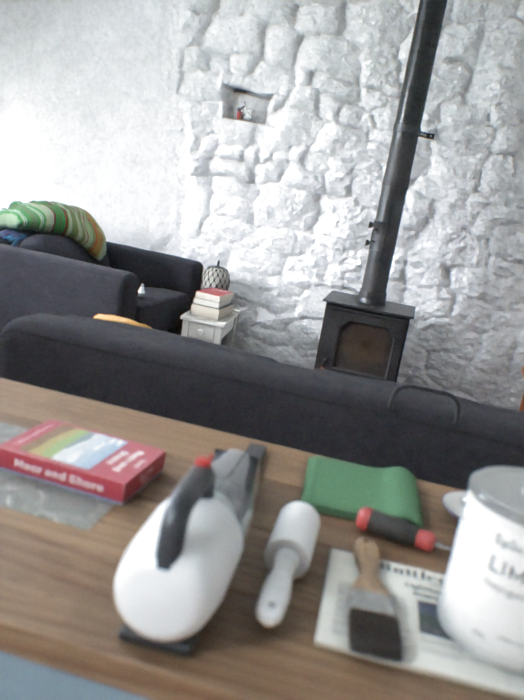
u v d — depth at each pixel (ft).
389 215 11.442
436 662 2.302
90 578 2.472
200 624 2.115
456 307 12.835
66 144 14.207
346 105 12.623
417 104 11.027
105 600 2.368
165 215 14.025
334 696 2.106
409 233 12.765
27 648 2.186
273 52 12.728
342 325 11.566
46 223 11.626
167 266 13.168
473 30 11.833
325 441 4.300
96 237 12.357
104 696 2.305
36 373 4.675
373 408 4.240
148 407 4.527
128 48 13.510
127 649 2.155
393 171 11.298
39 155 14.382
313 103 12.663
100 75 13.742
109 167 14.102
